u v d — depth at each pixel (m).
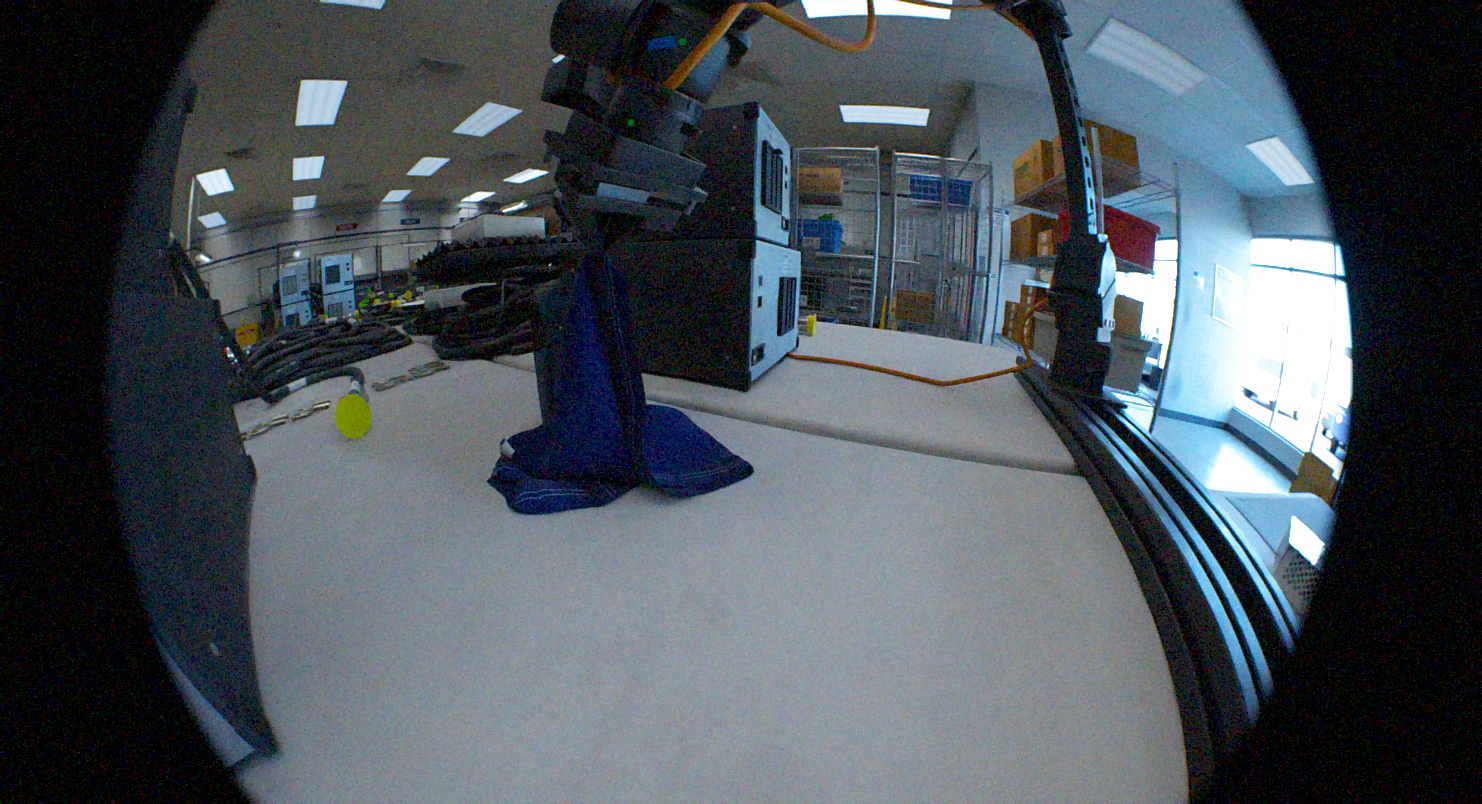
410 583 0.126
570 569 0.167
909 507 0.223
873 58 2.471
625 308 0.239
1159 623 0.062
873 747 0.080
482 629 0.117
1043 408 0.374
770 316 0.500
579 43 0.146
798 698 0.105
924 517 0.211
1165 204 1.498
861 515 0.219
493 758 0.063
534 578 0.156
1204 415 1.561
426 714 0.067
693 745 0.086
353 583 0.107
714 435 0.333
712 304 0.439
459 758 0.057
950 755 0.067
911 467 0.274
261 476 0.135
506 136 4.174
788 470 0.276
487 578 0.147
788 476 0.268
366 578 0.114
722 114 0.396
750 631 0.139
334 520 0.141
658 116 0.174
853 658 0.121
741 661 0.123
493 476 0.233
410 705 0.066
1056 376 0.359
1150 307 3.350
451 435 0.293
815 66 2.827
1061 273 0.326
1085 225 0.277
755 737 0.090
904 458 0.289
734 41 0.158
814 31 0.159
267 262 2.844
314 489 0.159
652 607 0.150
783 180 0.523
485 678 0.094
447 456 0.256
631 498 0.234
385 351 0.613
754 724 0.095
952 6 0.198
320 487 0.164
